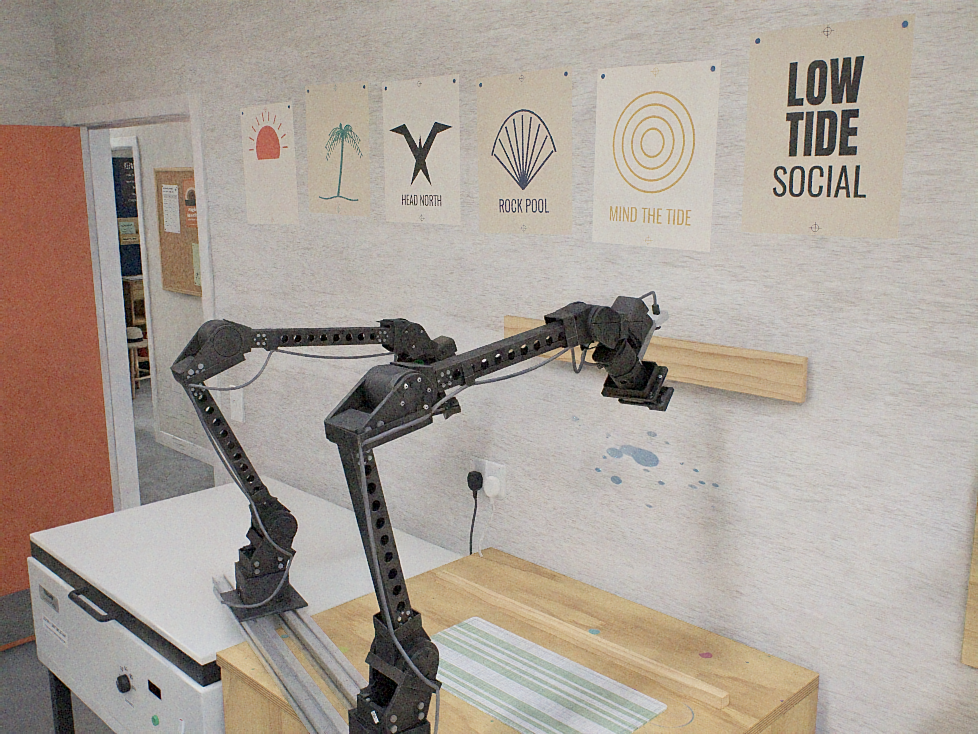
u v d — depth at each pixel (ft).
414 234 7.702
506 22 6.663
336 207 8.400
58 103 12.387
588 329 4.935
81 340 12.422
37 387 12.092
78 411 12.520
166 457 20.662
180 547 7.814
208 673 6.079
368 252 8.171
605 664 5.691
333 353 8.767
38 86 12.187
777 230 5.417
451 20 7.047
